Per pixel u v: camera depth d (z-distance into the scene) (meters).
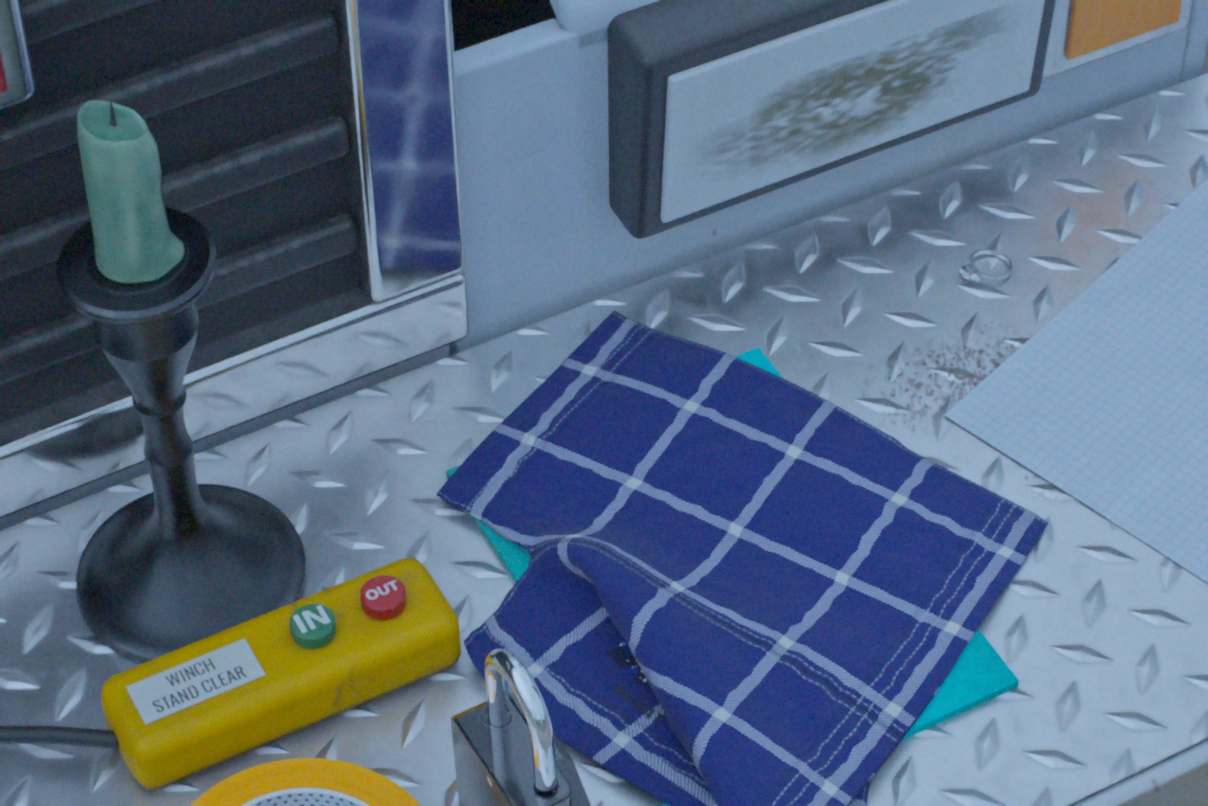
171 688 1.090
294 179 1.155
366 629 1.110
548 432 1.210
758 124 1.222
